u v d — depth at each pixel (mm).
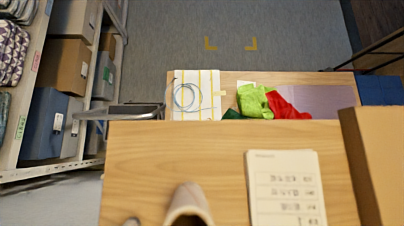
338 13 1915
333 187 237
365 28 1877
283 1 1935
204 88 868
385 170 216
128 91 1636
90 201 606
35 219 458
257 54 1766
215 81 879
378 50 1519
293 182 226
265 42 1802
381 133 227
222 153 244
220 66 1723
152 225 221
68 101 928
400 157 221
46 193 717
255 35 1819
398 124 231
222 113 841
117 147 243
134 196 228
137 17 1834
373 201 212
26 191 752
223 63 1732
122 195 228
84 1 1084
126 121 252
